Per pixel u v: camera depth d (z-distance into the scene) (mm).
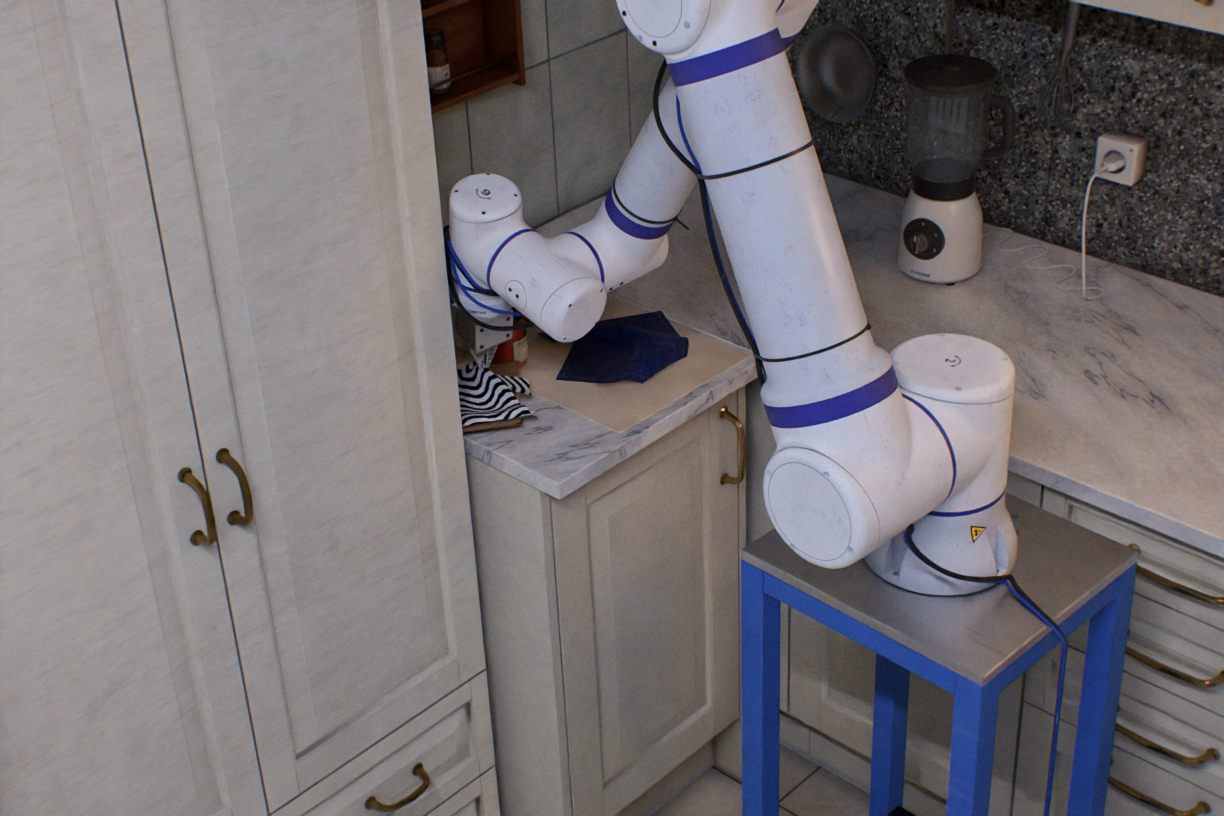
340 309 2379
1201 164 2906
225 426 2298
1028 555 2351
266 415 2345
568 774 2919
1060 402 2716
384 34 2284
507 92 3139
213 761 2491
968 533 2262
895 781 2860
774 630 2445
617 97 3355
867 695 3096
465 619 2783
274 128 2201
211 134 2138
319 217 2300
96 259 2079
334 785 2685
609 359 2874
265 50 2152
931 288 3043
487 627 2874
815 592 2311
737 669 3204
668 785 3288
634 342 2874
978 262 3054
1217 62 2816
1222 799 2644
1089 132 3026
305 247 2300
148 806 2419
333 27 2217
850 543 2083
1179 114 2897
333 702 2624
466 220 2444
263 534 2419
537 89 3191
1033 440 2629
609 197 2458
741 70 1988
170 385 2211
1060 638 2216
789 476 2115
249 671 2474
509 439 2689
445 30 2976
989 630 2223
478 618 2806
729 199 2040
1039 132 3094
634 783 3076
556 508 2665
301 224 2282
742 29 1981
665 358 2836
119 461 2194
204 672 2413
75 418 2125
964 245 3012
